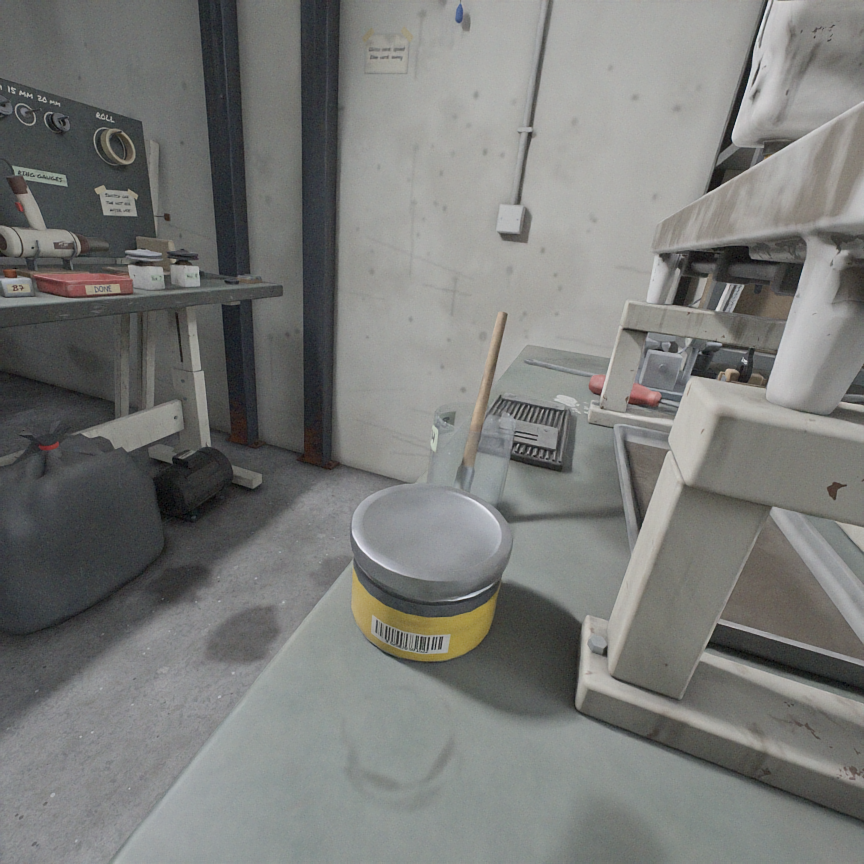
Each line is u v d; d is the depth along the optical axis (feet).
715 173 3.974
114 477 3.799
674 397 2.245
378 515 0.768
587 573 0.948
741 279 0.999
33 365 8.277
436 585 0.631
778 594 0.925
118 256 4.937
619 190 4.318
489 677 0.694
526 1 4.075
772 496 0.466
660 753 0.613
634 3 3.834
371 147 4.959
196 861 0.461
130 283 3.428
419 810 0.522
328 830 0.496
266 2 4.822
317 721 0.605
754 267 0.830
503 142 4.512
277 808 0.510
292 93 5.051
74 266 4.631
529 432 1.528
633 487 1.307
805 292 0.448
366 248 5.368
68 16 5.666
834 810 0.569
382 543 0.699
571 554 1.003
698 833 0.530
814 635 0.827
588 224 4.502
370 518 0.758
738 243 0.671
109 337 7.356
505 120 4.443
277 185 5.481
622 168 4.252
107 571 3.824
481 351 5.315
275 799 0.518
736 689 0.644
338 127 5.006
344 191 5.226
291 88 5.037
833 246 0.416
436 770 0.564
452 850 0.491
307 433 6.313
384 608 0.678
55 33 5.810
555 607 0.847
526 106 4.290
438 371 5.588
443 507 0.813
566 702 0.668
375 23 4.541
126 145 4.673
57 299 3.002
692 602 0.559
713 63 3.793
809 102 1.186
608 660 0.656
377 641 0.712
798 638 0.816
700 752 0.602
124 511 3.864
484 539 0.736
